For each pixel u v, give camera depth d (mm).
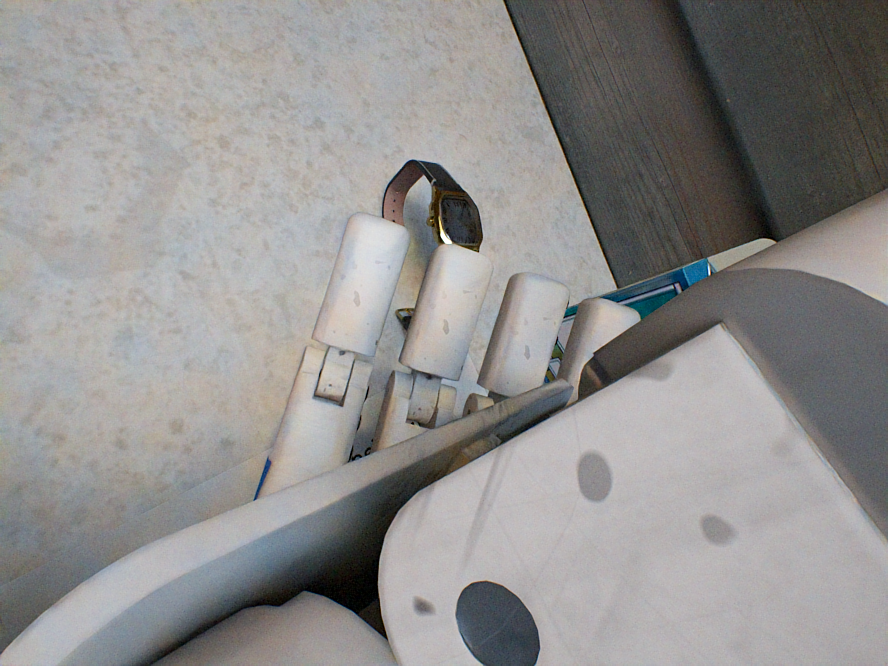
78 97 194
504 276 295
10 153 178
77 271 180
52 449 164
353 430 95
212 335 200
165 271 196
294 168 237
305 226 233
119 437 175
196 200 209
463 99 313
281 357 212
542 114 354
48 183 182
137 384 182
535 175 333
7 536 154
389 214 257
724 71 261
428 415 103
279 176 232
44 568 156
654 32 284
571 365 113
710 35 261
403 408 99
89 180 189
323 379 97
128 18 212
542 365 107
